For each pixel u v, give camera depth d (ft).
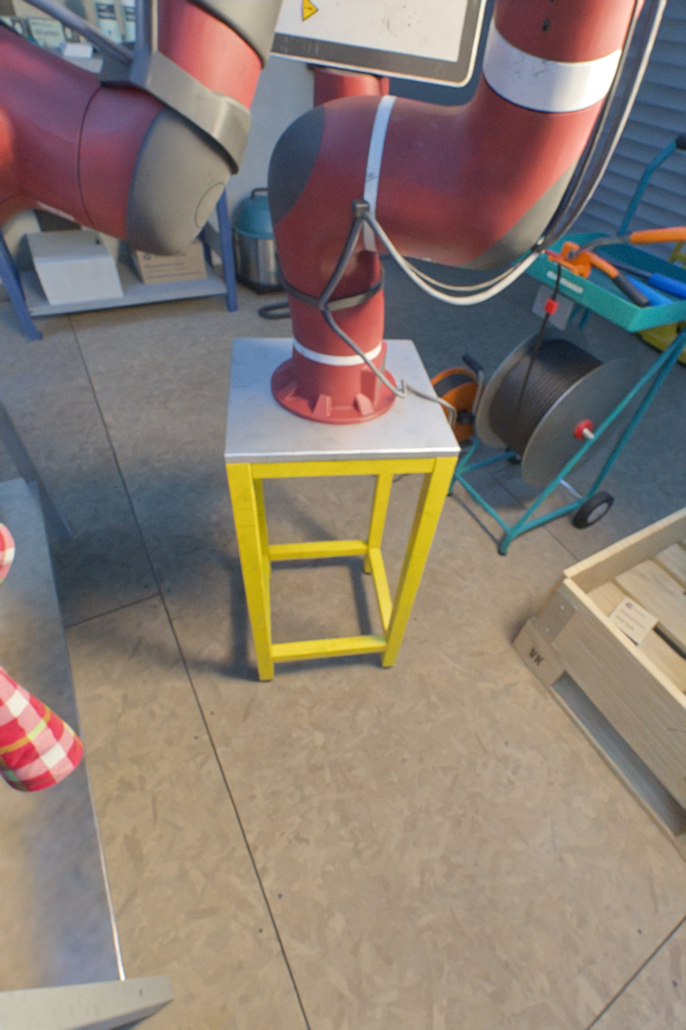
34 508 3.863
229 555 4.744
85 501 5.013
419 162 1.454
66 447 5.536
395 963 2.842
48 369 6.546
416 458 2.368
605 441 4.943
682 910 3.173
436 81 1.587
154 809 3.232
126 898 2.909
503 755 3.723
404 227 1.577
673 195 9.508
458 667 4.193
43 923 2.216
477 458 6.214
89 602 4.227
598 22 1.090
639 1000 2.853
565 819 3.463
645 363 8.647
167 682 3.825
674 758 3.161
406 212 1.535
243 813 3.273
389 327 8.486
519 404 4.275
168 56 0.852
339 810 3.349
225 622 4.243
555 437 4.318
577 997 2.831
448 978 2.824
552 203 1.512
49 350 6.866
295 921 2.920
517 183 1.413
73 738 1.486
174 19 0.830
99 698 3.682
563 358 4.232
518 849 3.304
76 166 0.918
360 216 1.540
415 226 1.568
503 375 4.424
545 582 4.943
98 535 4.733
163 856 3.065
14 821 2.461
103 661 3.882
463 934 2.965
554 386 4.130
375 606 4.528
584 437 4.625
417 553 2.939
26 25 6.002
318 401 2.378
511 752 3.745
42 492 4.179
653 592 4.395
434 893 3.088
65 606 4.175
